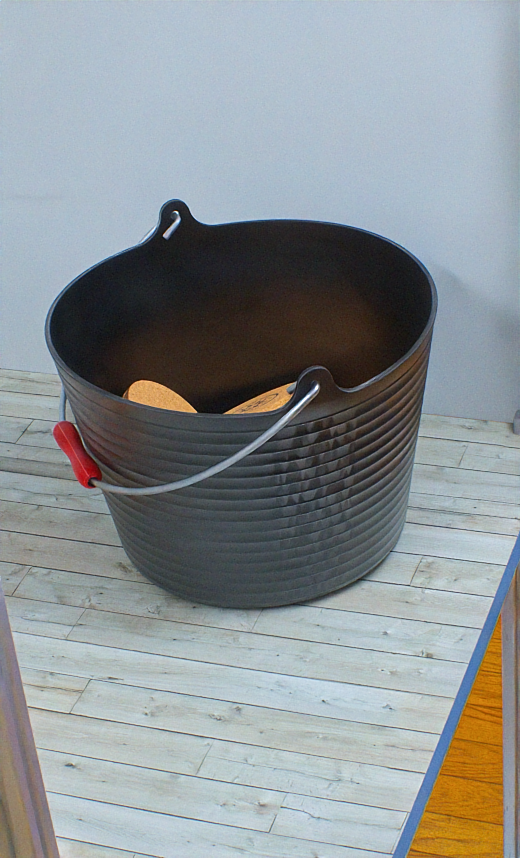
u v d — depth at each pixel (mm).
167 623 1648
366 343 1762
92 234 1900
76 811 1463
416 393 1598
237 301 1798
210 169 1814
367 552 1648
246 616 1647
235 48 1734
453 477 1792
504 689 1981
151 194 1851
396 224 1781
